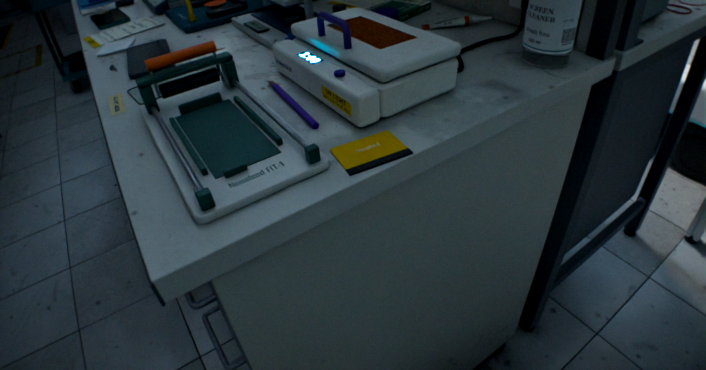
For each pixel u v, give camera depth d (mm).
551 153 619
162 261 312
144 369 1051
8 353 1083
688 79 985
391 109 451
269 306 409
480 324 812
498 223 628
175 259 313
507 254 712
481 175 527
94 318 1183
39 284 1293
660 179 1164
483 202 566
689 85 989
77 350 1097
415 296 585
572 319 1101
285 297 417
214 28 770
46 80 2777
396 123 453
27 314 1196
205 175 382
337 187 371
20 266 1360
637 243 1295
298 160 392
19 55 3359
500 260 707
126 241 1441
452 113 463
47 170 1840
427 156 418
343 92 436
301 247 395
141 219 351
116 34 798
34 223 1543
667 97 982
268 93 531
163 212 357
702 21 737
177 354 1086
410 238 501
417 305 603
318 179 382
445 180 484
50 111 2353
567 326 1086
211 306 1207
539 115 541
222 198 354
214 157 403
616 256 1261
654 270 1205
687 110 1017
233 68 510
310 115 478
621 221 1153
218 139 429
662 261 1229
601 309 1117
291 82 553
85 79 2708
